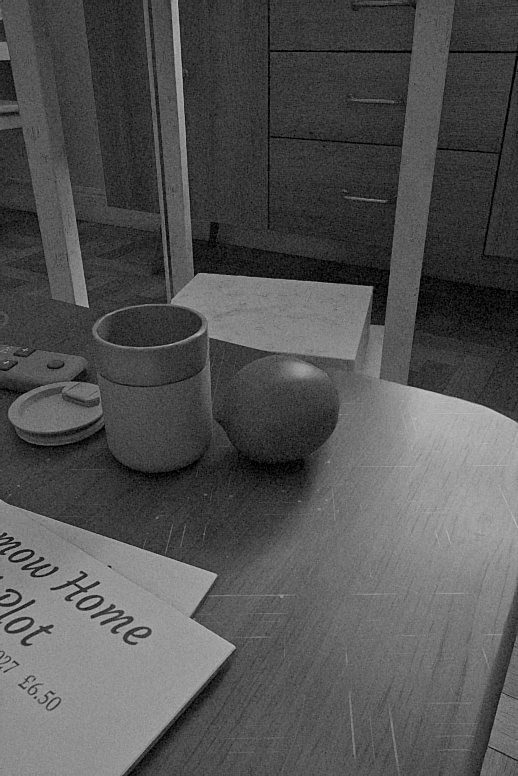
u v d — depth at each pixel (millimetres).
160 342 379
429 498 342
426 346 1479
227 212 1654
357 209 1471
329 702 238
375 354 1107
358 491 347
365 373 1045
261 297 1073
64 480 358
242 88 1486
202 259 2067
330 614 274
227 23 1437
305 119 1441
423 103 623
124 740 217
